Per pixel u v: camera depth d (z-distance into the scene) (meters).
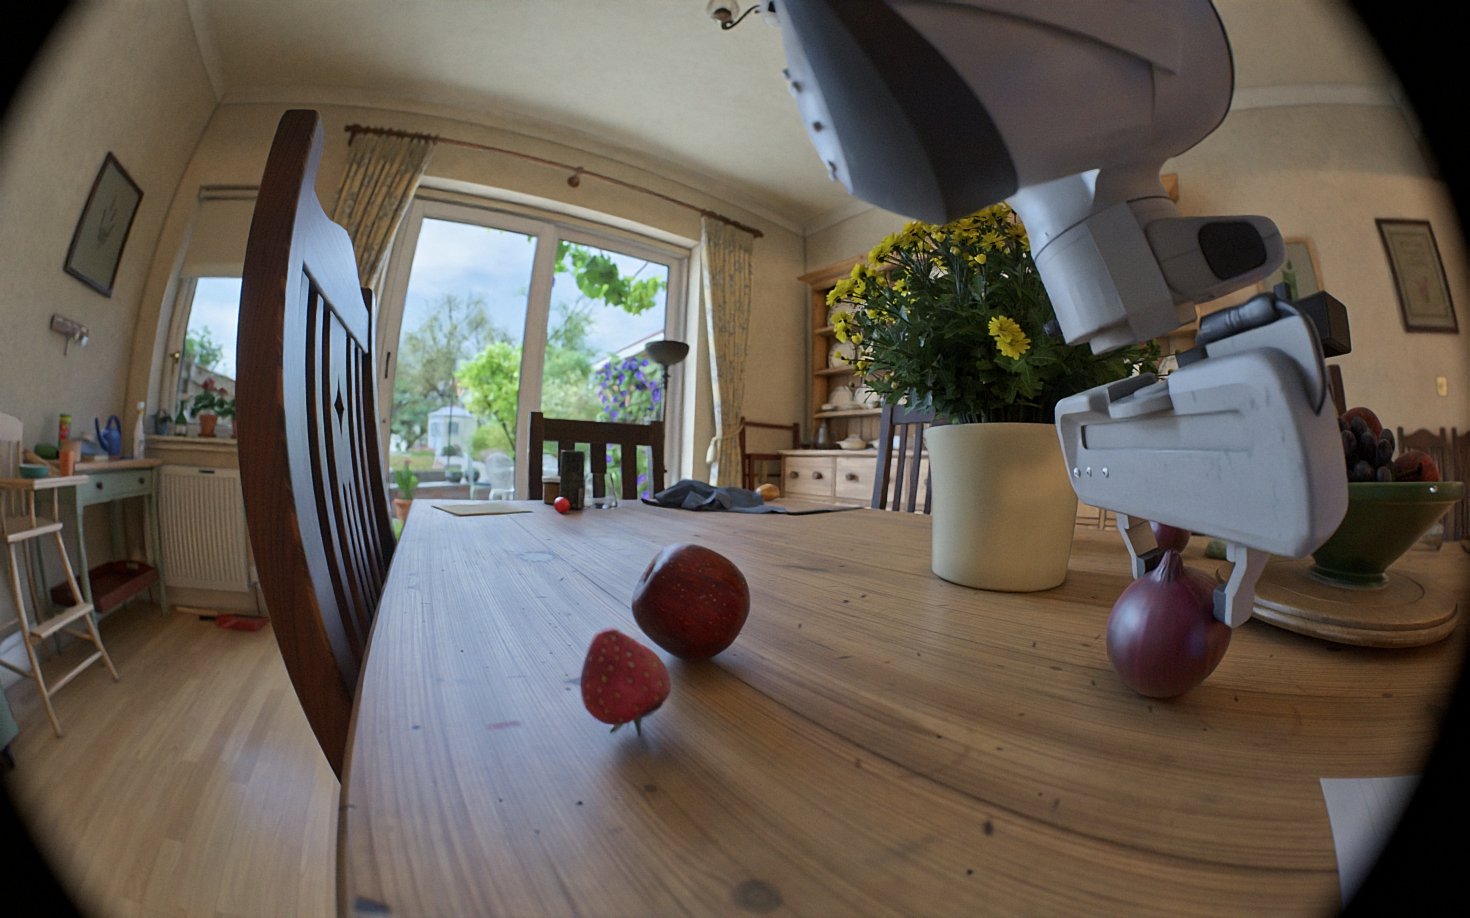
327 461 0.300
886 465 1.226
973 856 0.080
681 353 2.544
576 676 0.210
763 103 2.092
